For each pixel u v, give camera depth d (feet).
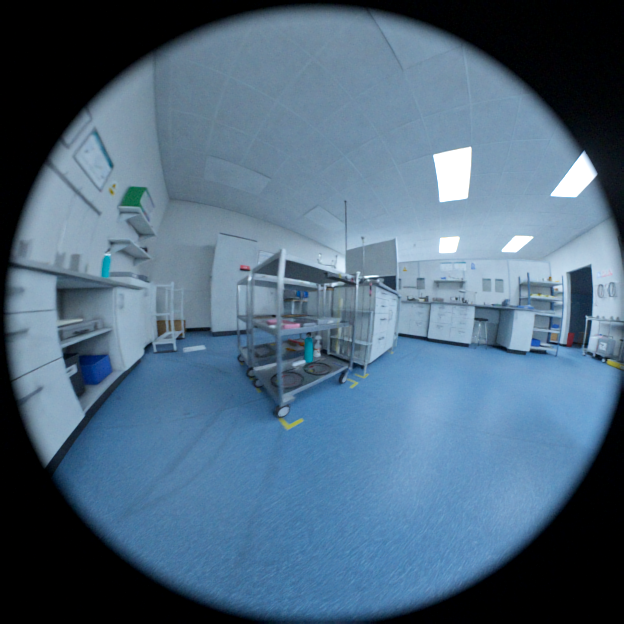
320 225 11.036
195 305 7.330
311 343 3.530
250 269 7.671
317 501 0.677
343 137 2.972
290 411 2.229
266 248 10.632
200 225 6.624
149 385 1.674
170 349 3.894
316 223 10.721
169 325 5.406
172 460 0.630
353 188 6.258
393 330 5.702
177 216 5.275
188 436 1.100
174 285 6.151
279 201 7.703
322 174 5.354
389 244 5.875
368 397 2.689
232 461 1.007
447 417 1.578
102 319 0.949
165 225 4.860
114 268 1.770
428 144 2.136
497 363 2.865
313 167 4.863
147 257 3.408
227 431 1.476
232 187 5.591
